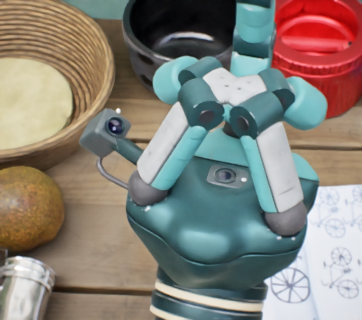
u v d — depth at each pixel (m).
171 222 0.516
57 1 1.056
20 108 1.030
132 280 0.924
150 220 0.522
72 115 1.035
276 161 0.498
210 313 0.542
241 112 0.492
